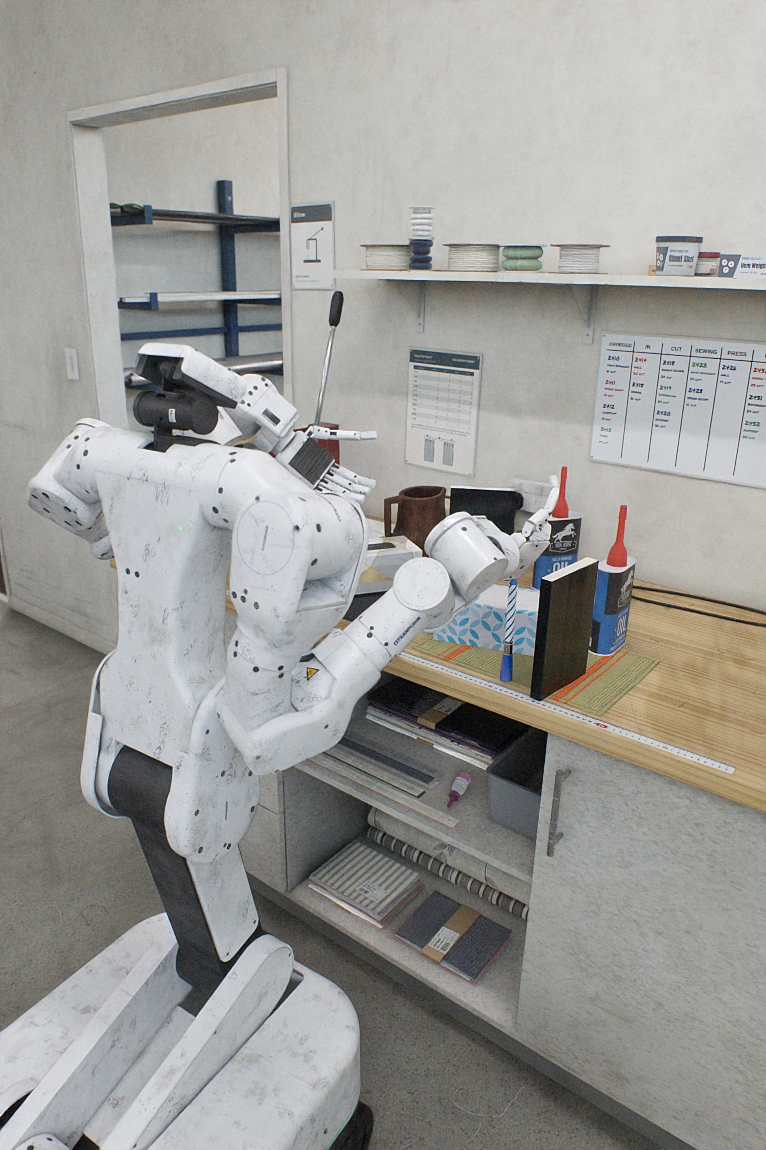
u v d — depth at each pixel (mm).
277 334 4259
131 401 3645
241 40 2135
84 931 1995
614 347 1735
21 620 3768
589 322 1754
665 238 1454
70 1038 1292
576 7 1592
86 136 2718
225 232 3786
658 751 1180
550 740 1337
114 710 1124
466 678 1387
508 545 1144
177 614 1030
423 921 1864
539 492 1904
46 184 2841
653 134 1571
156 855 1193
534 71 1681
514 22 1677
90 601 3423
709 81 1484
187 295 3437
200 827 1071
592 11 1576
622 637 1499
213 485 948
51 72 2662
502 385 1933
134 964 1439
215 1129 1156
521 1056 1675
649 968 1335
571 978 1449
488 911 1925
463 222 1880
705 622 1622
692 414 1670
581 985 1439
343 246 2112
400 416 2147
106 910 2064
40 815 2422
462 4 1735
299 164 2128
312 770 1817
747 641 1539
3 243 3115
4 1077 1223
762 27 1406
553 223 1747
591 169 1665
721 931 1231
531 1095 1602
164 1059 1310
